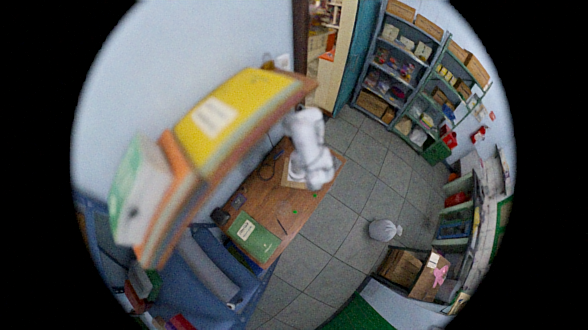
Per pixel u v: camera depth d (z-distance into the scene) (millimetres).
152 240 149
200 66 270
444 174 1555
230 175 748
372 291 807
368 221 1406
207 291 255
